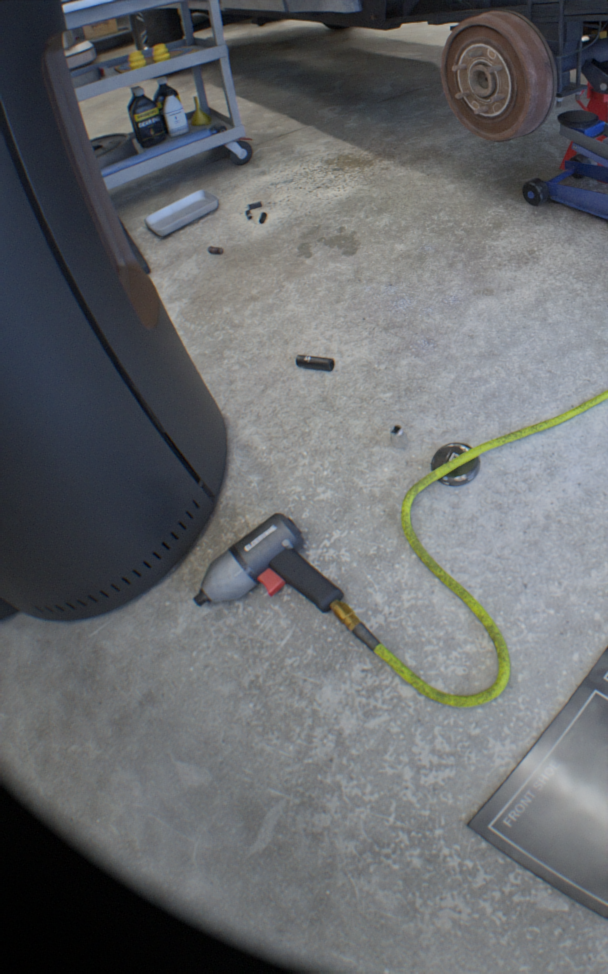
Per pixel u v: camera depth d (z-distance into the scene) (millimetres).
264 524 589
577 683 494
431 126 2159
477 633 547
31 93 366
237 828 261
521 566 641
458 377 966
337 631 520
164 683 388
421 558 627
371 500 713
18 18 337
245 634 485
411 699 456
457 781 372
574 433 863
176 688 389
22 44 347
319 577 556
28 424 351
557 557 657
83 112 2470
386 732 413
